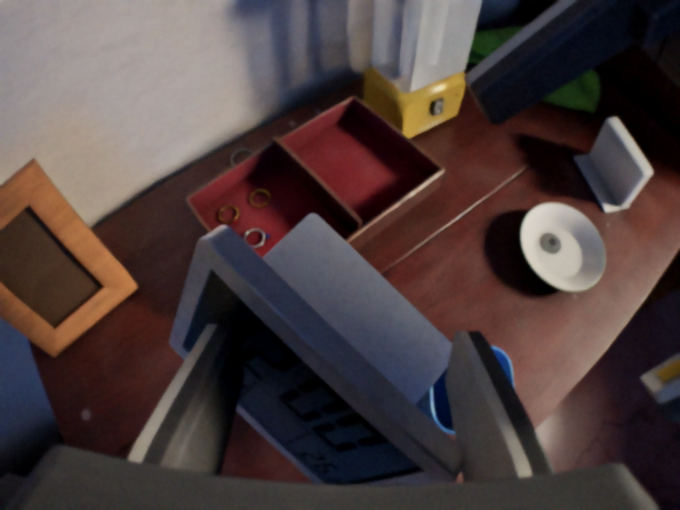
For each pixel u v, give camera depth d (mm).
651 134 521
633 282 412
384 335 171
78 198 441
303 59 506
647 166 388
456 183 476
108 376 379
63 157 387
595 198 465
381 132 444
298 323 97
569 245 427
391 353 170
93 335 399
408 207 403
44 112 334
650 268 419
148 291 422
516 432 73
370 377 97
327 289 173
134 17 326
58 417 357
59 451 52
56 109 341
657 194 469
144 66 375
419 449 93
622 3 77
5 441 697
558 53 88
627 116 537
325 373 98
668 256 426
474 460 87
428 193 413
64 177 406
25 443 759
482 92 96
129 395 371
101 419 359
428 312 406
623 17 82
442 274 424
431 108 472
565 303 405
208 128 499
